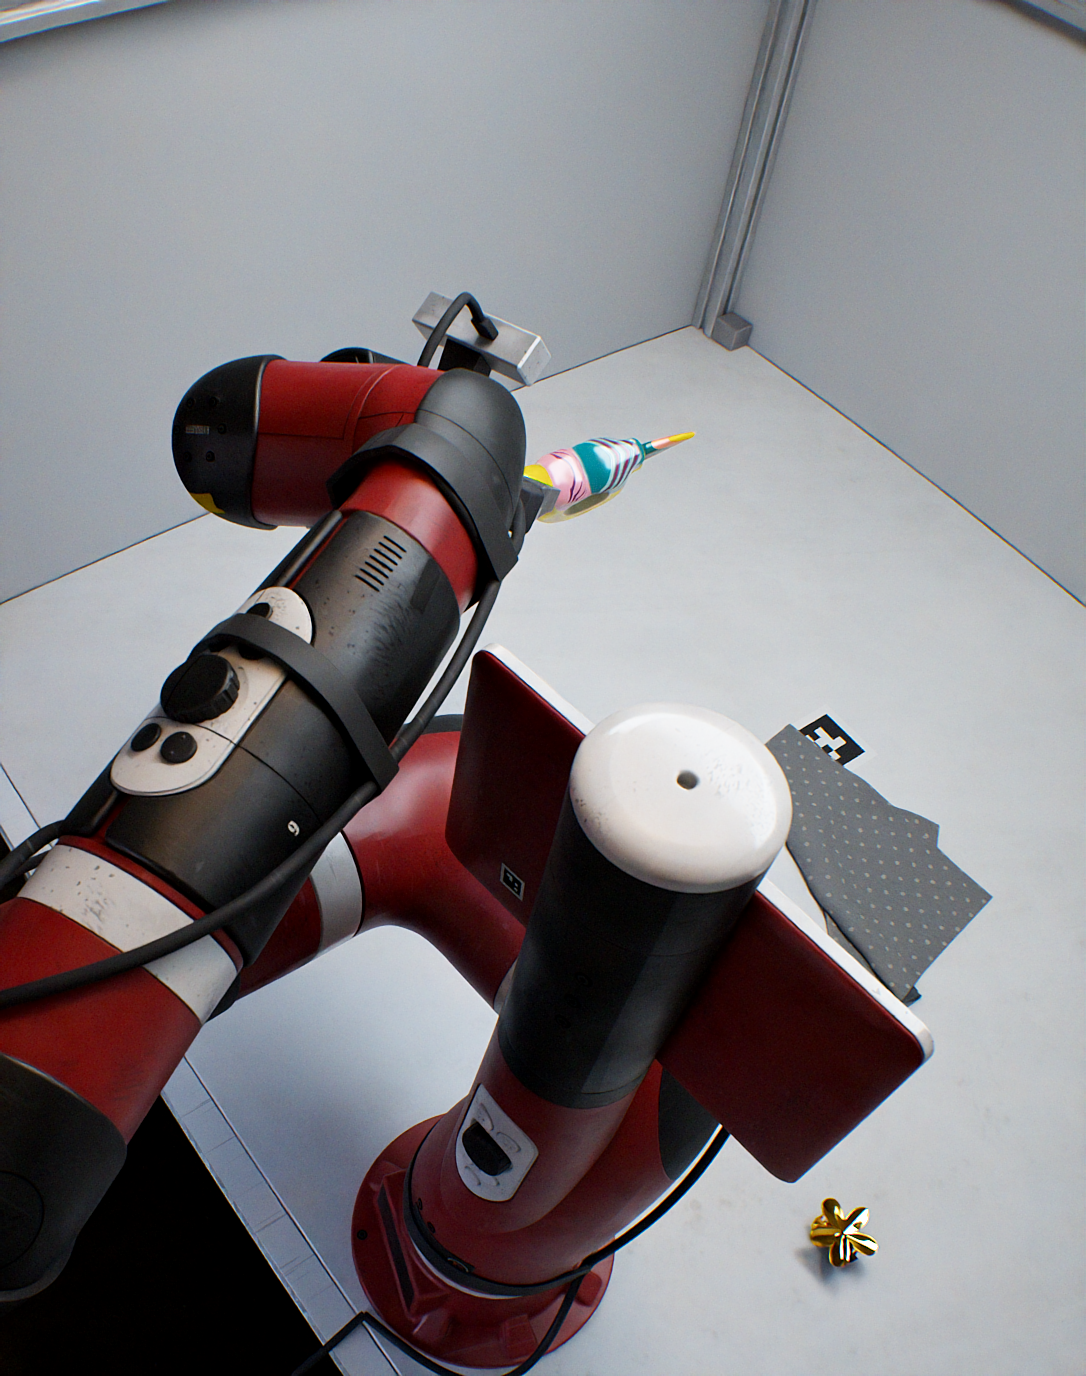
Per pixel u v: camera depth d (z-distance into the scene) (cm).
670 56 124.2
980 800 118.2
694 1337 88.6
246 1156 96.6
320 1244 92.4
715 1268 91.6
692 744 43.1
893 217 131.8
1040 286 120.1
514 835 57.6
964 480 142.5
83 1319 169.0
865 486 145.8
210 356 121.7
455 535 51.3
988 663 129.2
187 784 44.1
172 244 108.8
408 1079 100.4
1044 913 110.7
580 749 43.4
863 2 119.1
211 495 62.1
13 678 123.9
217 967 44.5
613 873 41.8
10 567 127.0
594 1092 56.5
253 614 47.1
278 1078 100.1
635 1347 88.1
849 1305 89.8
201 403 60.3
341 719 46.5
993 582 136.9
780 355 158.4
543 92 119.0
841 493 144.7
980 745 122.4
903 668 128.2
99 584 131.8
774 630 130.6
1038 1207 94.2
